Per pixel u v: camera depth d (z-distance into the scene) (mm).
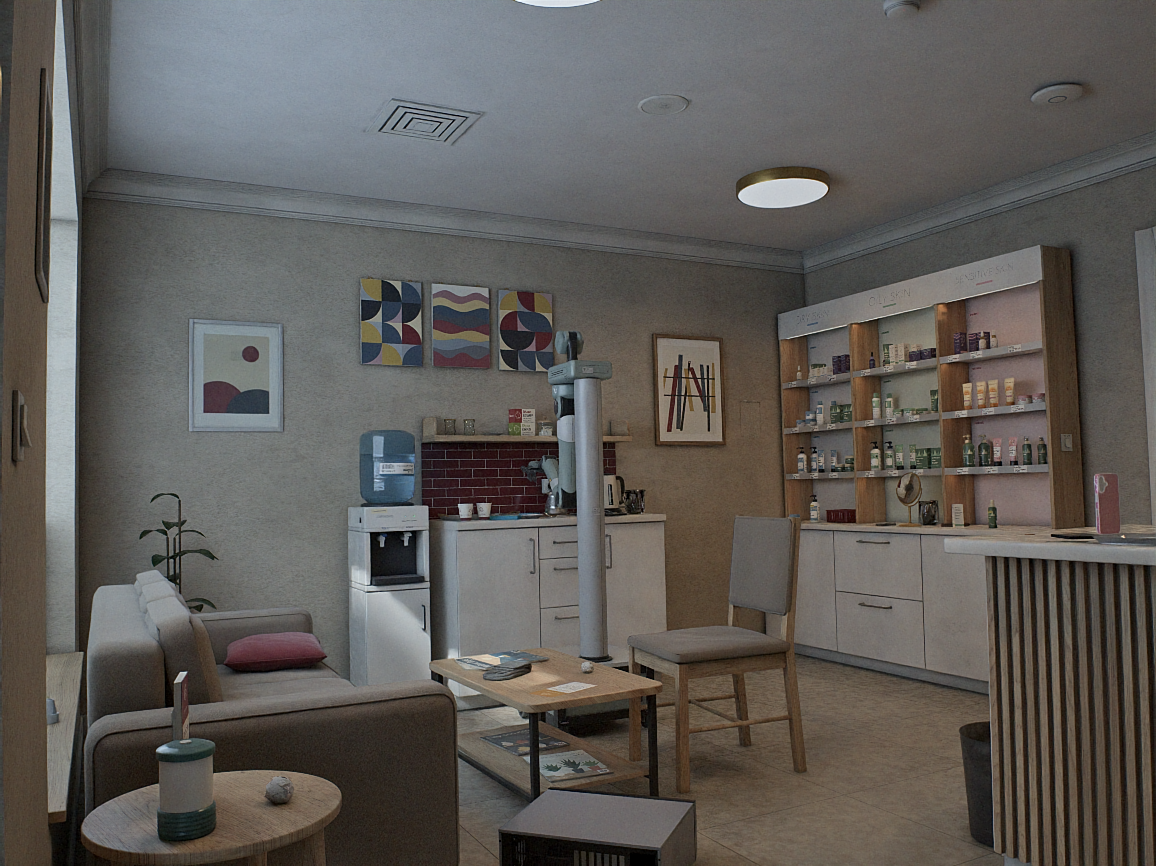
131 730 1838
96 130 3600
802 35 3077
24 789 1193
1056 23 3003
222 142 3887
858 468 5377
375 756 2047
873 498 5418
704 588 5623
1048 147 4166
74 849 2655
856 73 3376
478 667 3254
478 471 4981
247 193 4450
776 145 4101
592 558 3987
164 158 4046
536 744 2736
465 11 2872
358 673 4381
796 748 3327
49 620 3407
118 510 4163
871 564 5007
